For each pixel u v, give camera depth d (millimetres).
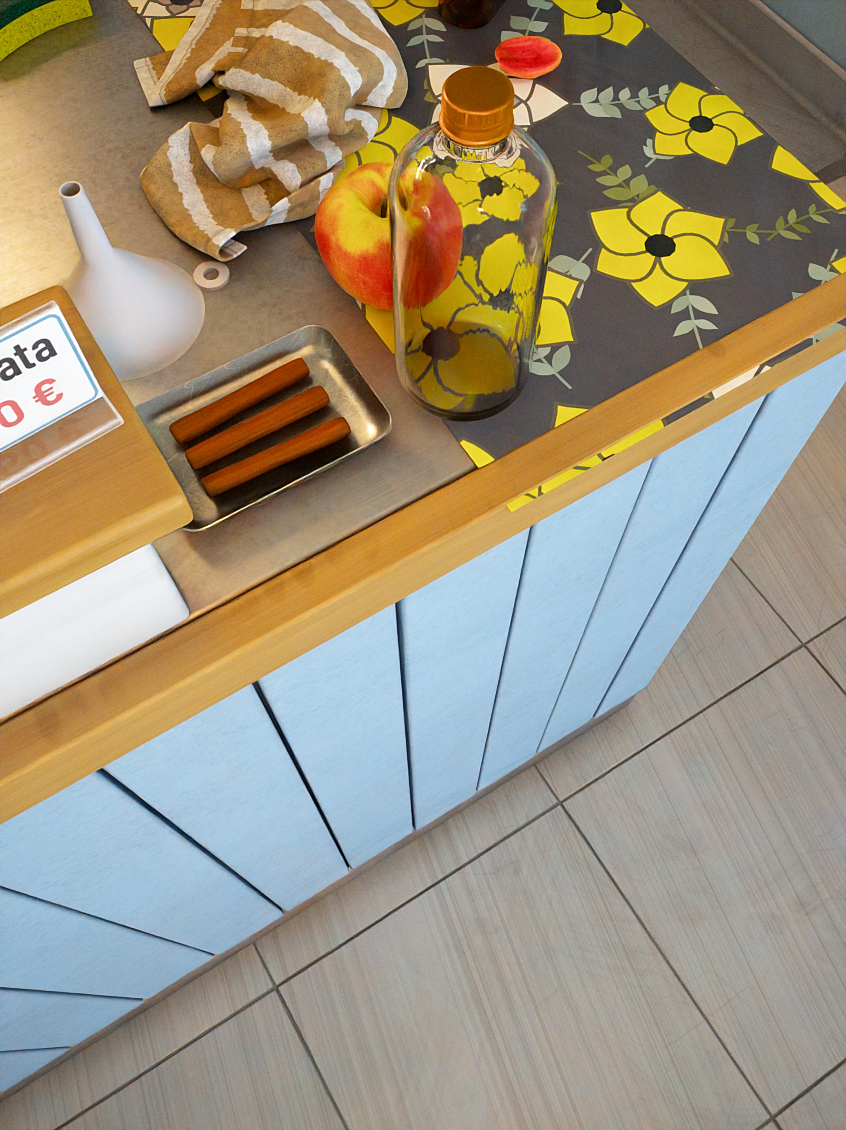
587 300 569
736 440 652
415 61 663
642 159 621
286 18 602
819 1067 1186
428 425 531
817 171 1871
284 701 575
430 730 824
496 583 610
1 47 660
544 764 1354
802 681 1409
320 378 544
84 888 647
